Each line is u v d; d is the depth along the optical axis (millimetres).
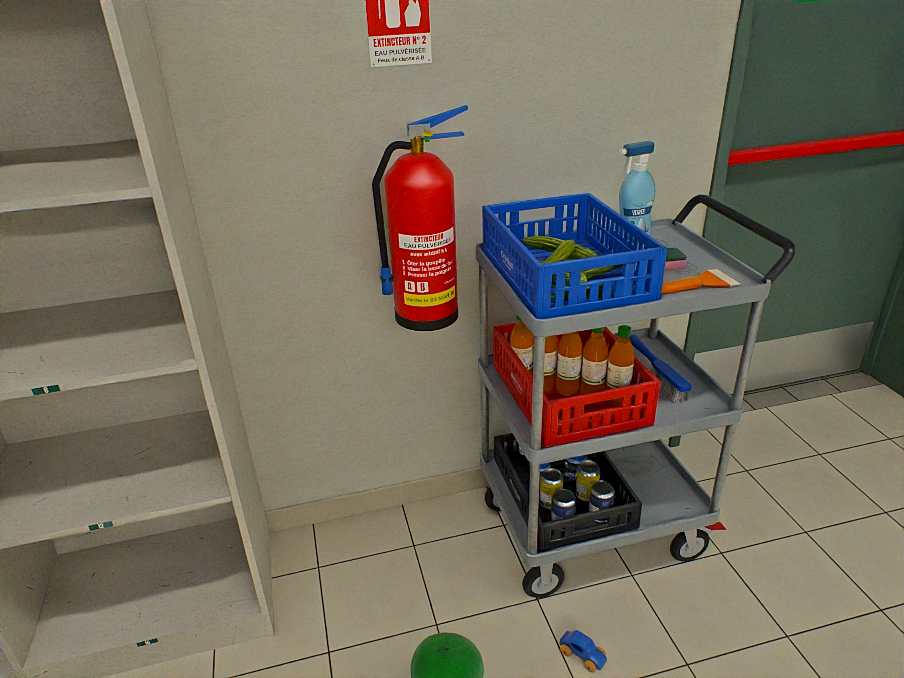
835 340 2793
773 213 2404
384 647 1864
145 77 1303
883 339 2810
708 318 2561
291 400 2028
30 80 1462
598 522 1932
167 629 1820
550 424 1654
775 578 2021
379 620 1938
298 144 1680
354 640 1886
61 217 1608
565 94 1795
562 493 1892
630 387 1668
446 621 1928
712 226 2106
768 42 2089
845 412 2692
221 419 1559
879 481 2356
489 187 1865
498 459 2158
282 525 2234
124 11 1202
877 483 2348
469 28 1654
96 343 1533
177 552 2048
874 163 2414
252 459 2093
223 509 2138
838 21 2116
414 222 1636
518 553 2130
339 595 2016
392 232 1688
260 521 2026
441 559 2119
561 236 1861
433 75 1685
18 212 1579
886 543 2122
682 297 1538
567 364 1804
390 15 1593
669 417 1788
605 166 1926
